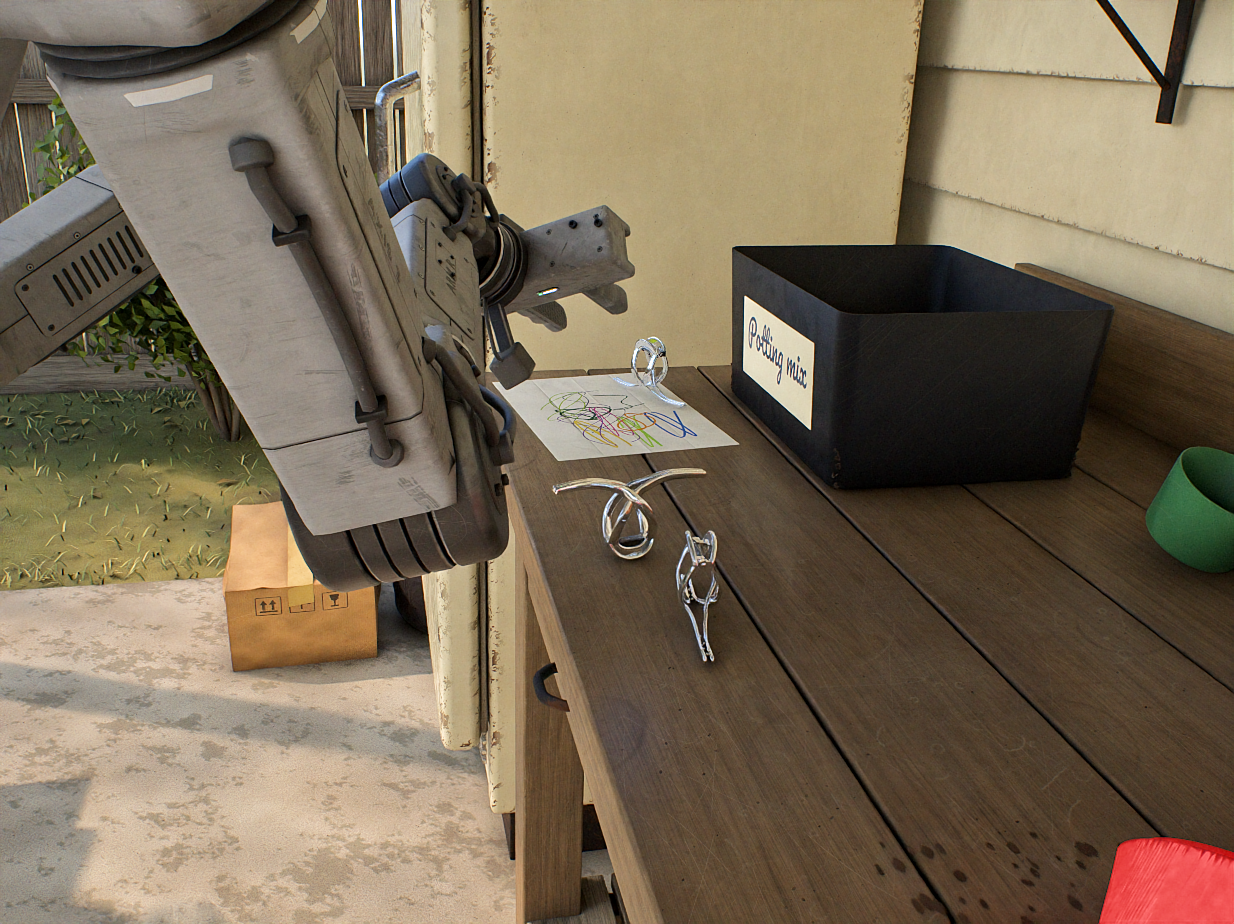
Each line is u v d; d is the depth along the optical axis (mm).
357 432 438
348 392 422
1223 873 369
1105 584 770
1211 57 1015
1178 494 777
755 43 1381
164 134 334
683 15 1352
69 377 3874
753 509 875
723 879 489
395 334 413
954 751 583
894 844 513
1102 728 606
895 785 554
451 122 1341
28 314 704
